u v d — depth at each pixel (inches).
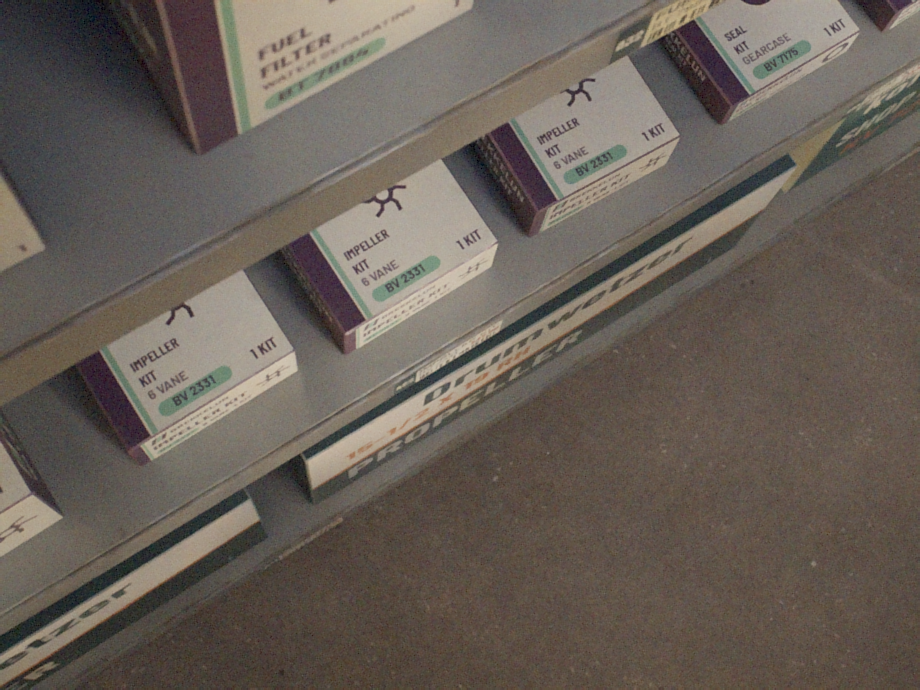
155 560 35.08
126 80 17.68
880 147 52.93
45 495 27.24
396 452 44.32
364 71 18.42
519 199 32.08
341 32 17.05
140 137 17.44
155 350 28.47
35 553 28.07
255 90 16.88
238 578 42.52
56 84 17.46
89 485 28.81
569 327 43.35
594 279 40.35
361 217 30.47
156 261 16.90
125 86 17.65
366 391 30.81
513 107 19.59
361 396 30.76
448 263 30.48
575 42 19.26
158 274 16.87
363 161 17.97
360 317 29.63
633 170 32.96
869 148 52.81
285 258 31.06
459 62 18.75
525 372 45.97
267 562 42.93
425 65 18.63
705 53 34.43
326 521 43.74
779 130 35.39
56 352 16.74
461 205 31.04
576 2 19.46
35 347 16.23
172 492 29.12
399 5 17.46
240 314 29.11
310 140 17.90
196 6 14.31
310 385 30.60
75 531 28.40
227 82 16.22
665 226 34.86
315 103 18.11
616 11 19.54
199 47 15.08
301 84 17.60
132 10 15.68
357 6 16.71
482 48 18.90
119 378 28.09
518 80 18.86
